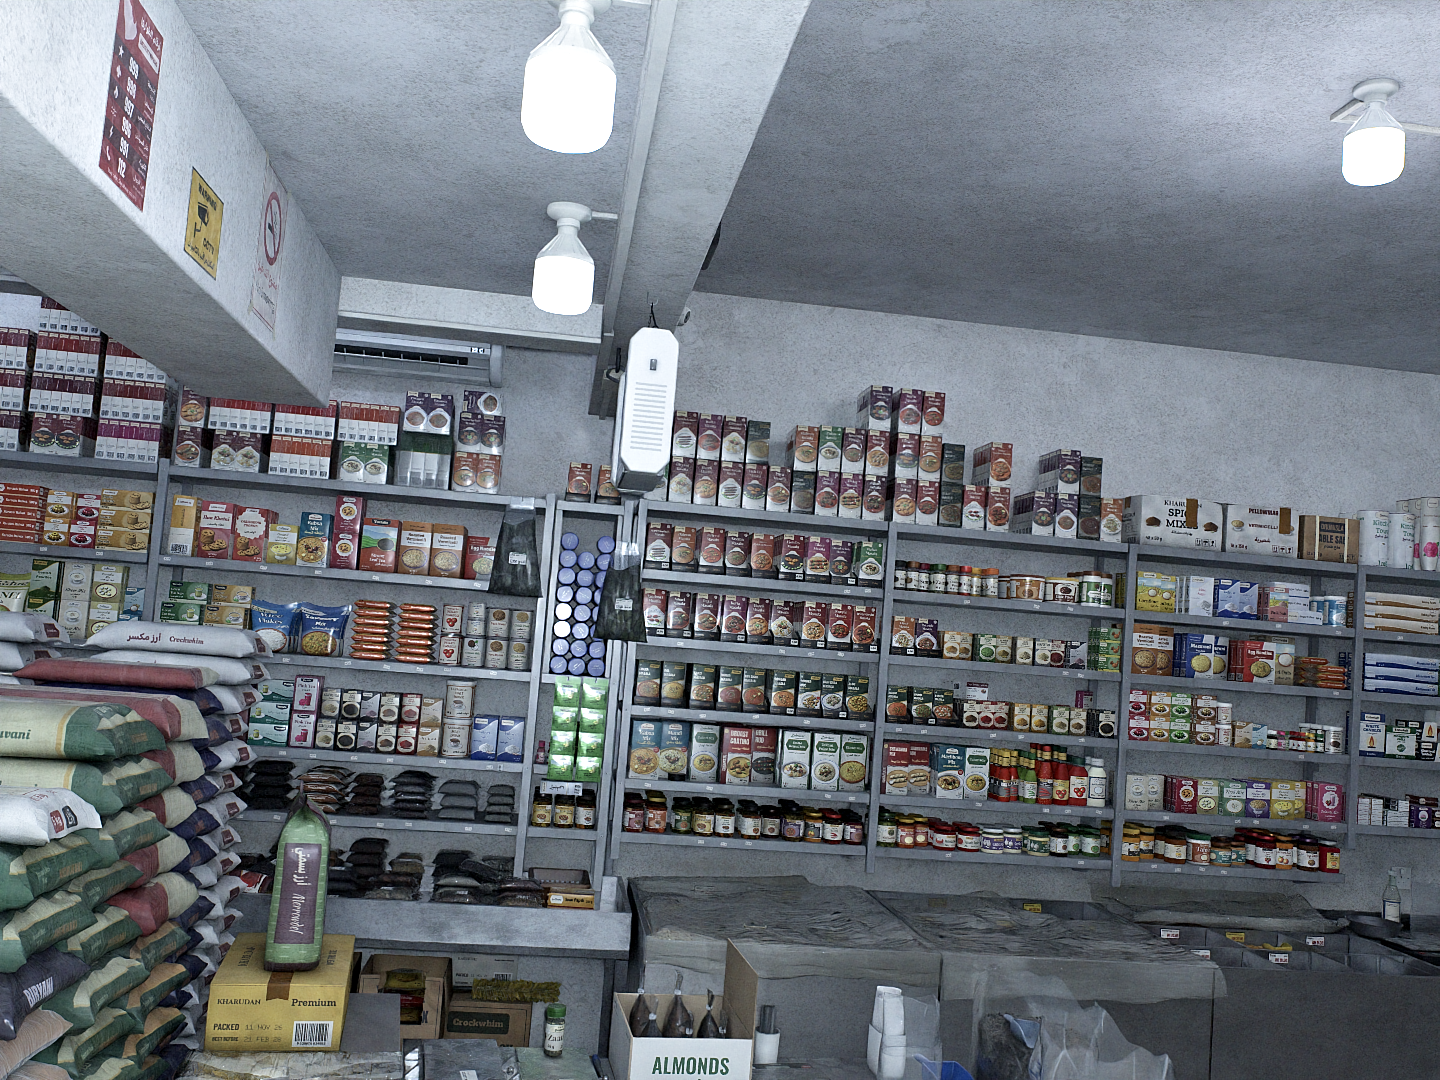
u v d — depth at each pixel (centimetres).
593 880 448.4
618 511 458.5
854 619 472.3
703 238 263.4
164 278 206.5
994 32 275.4
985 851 470.3
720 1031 291.6
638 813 453.4
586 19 171.2
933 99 310.9
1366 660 494.1
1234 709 518.0
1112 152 334.4
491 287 330.3
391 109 218.8
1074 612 478.7
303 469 446.0
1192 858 480.8
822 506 470.7
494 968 455.7
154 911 267.9
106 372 439.6
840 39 284.0
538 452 487.8
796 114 326.0
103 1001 241.9
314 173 254.1
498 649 451.4
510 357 488.8
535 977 474.5
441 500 455.9
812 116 326.4
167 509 468.4
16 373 436.5
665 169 226.0
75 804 224.1
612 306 318.8
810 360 504.4
